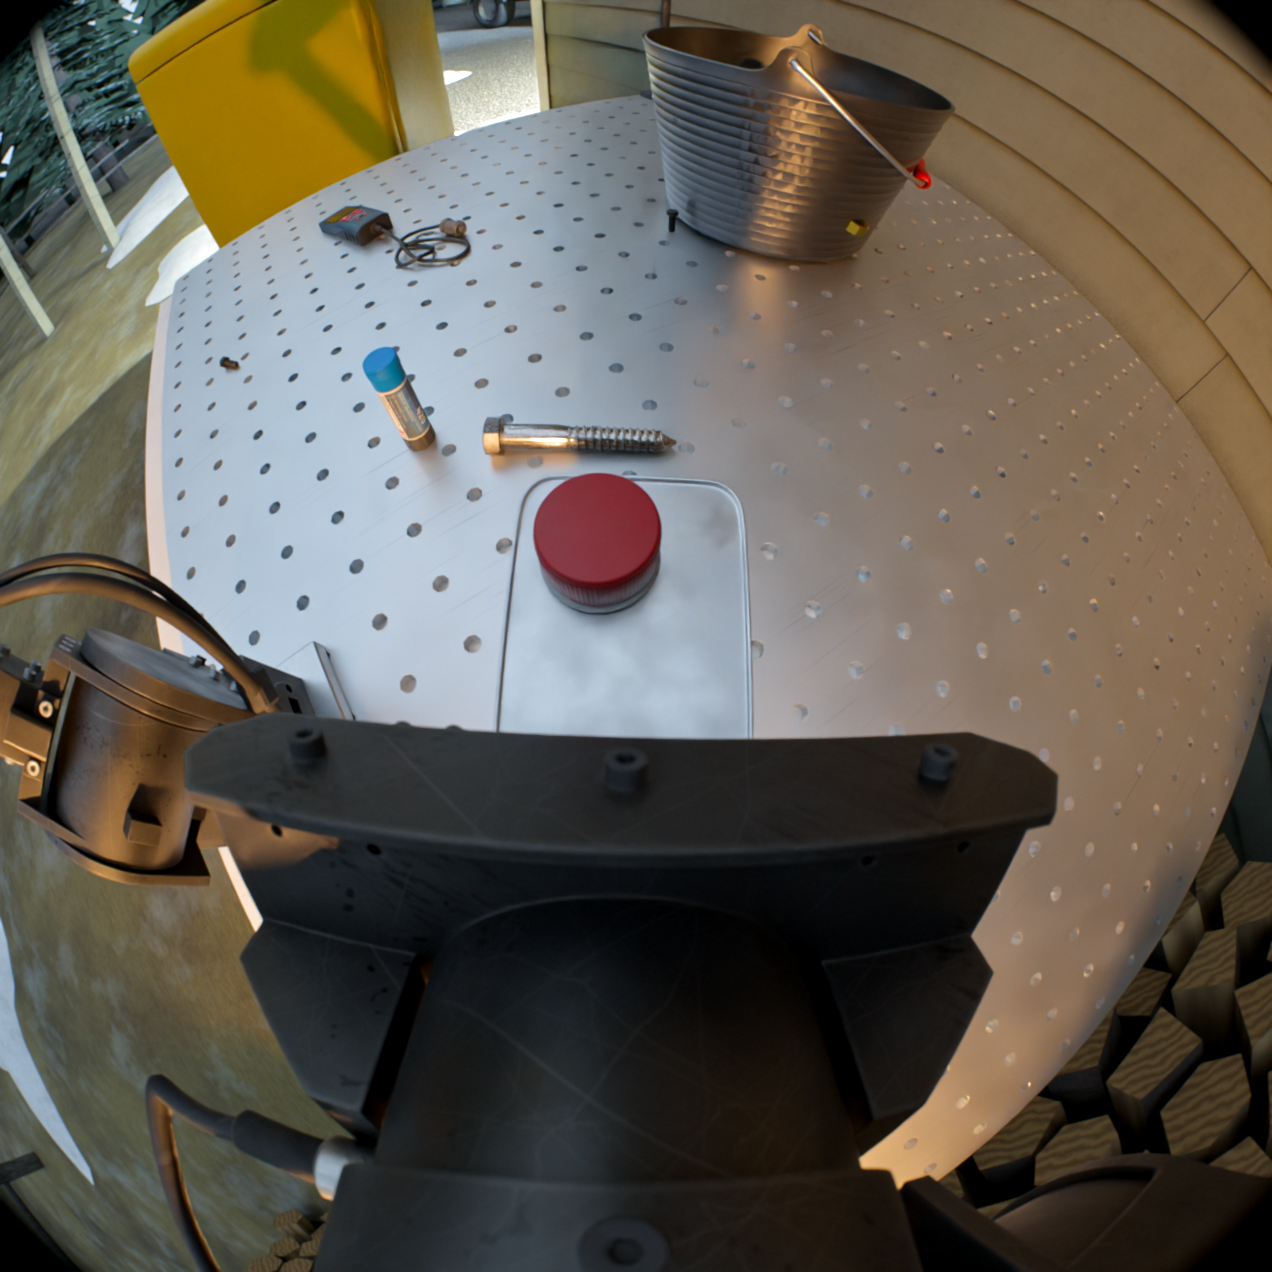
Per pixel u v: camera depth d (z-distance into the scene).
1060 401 0.423
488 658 0.325
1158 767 0.305
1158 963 0.371
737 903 0.056
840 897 0.056
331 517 0.354
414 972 0.058
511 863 0.053
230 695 0.182
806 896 0.056
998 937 0.272
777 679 0.325
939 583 0.349
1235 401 0.364
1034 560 0.359
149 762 0.127
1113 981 0.249
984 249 0.517
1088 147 0.327
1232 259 0.232
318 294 0.441
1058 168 0.404
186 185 0.766
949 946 0.060
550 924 0.051
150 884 0.122
